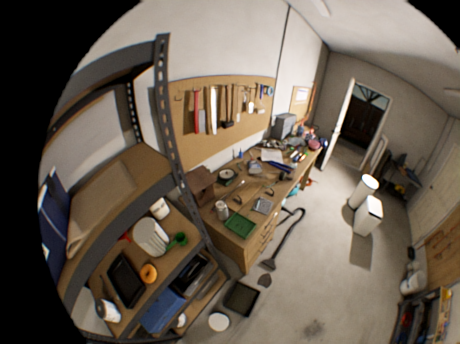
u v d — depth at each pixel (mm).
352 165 3583
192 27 300
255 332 1028
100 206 216
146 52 104
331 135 3304
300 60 1386
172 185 386
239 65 782
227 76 749
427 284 1048
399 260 1718
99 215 198
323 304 1298
